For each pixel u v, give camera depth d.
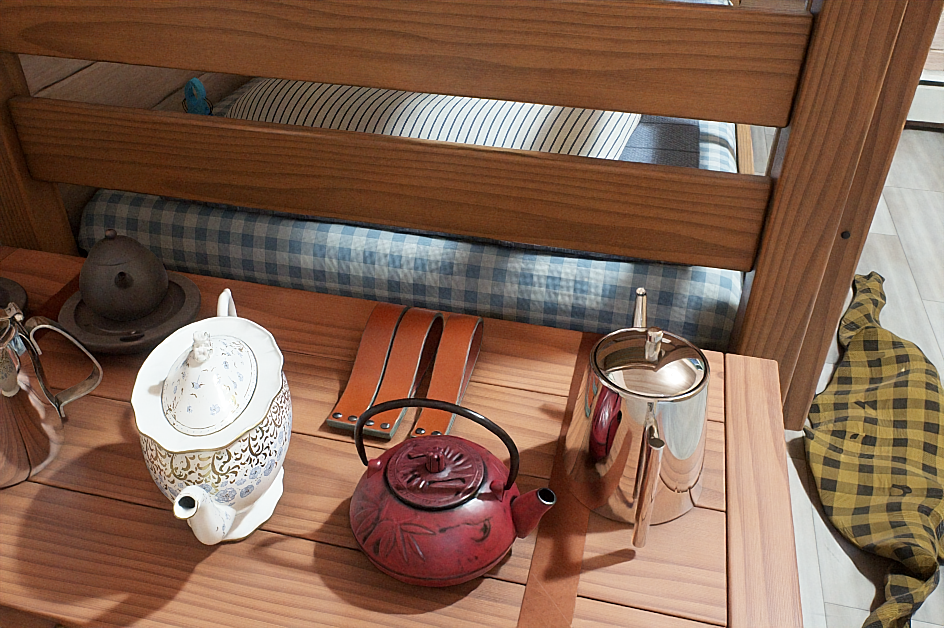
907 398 1.493
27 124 1.042
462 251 1.096
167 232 1.175
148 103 1.469
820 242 0.858
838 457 1.421
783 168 0.826
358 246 1.119
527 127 1.127
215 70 0.936
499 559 0.641
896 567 1.244
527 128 1.125
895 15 0.723
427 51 0.863
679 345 0.682
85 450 0.769
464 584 0.652
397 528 0.620
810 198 0.834
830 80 0.766
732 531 0.698
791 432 1.528
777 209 0.849
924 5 0.792
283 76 0.919
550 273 1.072
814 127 0.794
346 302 0.973
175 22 0.914
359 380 0.831
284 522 0.701
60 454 0.765
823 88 0.772
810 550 1.306
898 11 0.721
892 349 1.607
